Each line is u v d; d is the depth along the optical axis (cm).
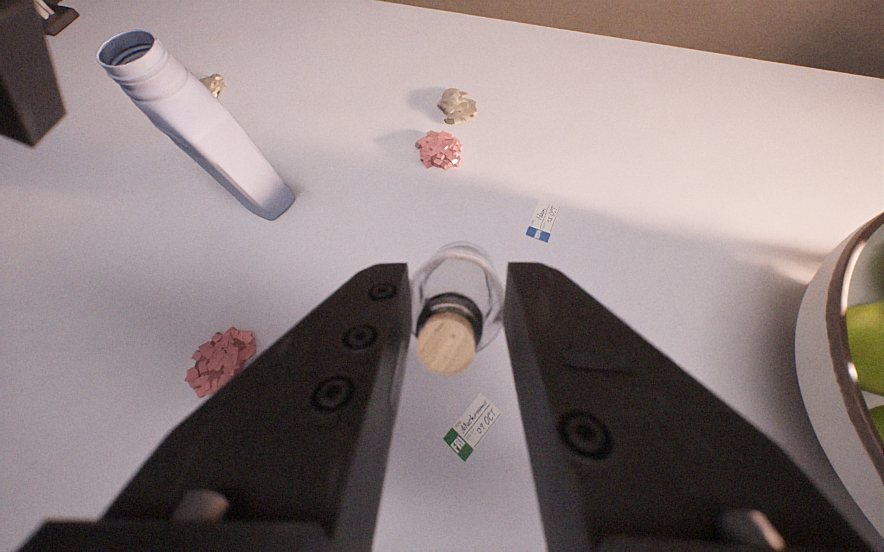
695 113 38.9
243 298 31.4
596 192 34.9
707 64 42.3
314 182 36.8
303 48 46.5
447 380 27.7
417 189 35.9
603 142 37.6
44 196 37.3
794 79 40.6
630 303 29.9
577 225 33.4
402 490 24.7
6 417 27.8
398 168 37.1
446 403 27.0
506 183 35.8
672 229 32.8
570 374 5.9
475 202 34.9
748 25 46.3
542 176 36.0
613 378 5.8
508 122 39.4
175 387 28.3
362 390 5.8
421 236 33.5
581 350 6.4
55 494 25.4
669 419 5.1
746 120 38.2
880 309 20.4
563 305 7.8
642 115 39.1
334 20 48.9
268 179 31.2
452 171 36.7
